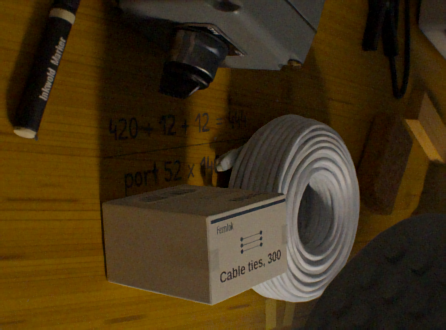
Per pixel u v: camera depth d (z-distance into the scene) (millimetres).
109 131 531
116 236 521
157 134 572
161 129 575
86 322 522
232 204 500
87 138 514
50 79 463
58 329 501
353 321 72
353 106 824
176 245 486
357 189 723
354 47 819
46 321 492
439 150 995
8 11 452
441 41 965
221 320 651
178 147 590
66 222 503
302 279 650
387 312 70
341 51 796
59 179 496
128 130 546
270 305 712
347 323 74
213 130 626
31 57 470
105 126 527
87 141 514
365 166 833
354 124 828
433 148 982
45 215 488
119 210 515
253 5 465
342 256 705
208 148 622
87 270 521
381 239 76
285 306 734
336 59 788
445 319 61
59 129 493
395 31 864
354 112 826
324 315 78
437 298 65
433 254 68
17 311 472
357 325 71
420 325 65
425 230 71
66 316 507
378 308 71
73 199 507
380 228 899
